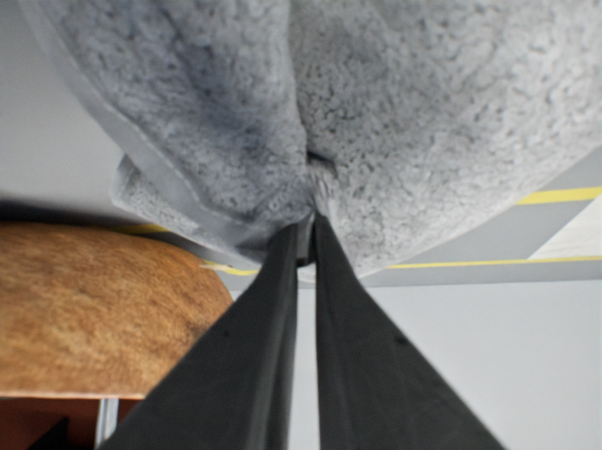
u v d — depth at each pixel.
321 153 0.093
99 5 0.052
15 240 0.238
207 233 0.104
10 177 0.208
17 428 1.864
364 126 0.080
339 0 0.066
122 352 0.224
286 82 0.065
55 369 0.202
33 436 1.824
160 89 0.062
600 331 0.640
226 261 0.474
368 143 0.081
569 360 0.643
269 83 0.060
